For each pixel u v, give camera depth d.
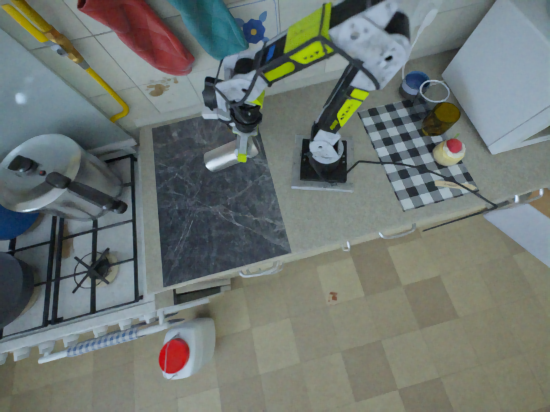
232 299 1.432
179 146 0.764
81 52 0.548
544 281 1.367
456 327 1.315
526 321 1.305
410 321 1.338
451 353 1.276
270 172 0.713
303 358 1.308
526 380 1.218
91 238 0.733
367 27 0.282
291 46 0.335
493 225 1.490
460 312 1.338
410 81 0.773
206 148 0.756
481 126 0.688
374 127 0.745
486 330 1.302
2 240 0.694
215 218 0.674
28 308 0.672
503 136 0.637
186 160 0.745
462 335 1.300
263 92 0.476
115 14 0.441
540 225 1.247
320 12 0.323
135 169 0.808
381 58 0.318
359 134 0.741
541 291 1.350
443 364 1.261
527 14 0.522
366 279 1.426
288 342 1.338
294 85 0.806
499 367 1.243
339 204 0.667
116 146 0.773
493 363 1.250
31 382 1.345
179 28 0.553
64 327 0.644
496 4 0.567
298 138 0.730
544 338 1.274
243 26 0.586
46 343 0.680
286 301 1.411
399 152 0.711
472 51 0.656
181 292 0.812
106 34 0.527
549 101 0.515
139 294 0.668
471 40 0.650
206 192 0.703
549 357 1.245
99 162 0.673
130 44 0.501
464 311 1.339
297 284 1.439
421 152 0.706
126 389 1.307
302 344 1.331
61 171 0.559
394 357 1.284
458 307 1.347
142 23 0.494
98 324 0.642
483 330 1.303
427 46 0.805
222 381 1.293
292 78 0.784
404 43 0.299
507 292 1.359
